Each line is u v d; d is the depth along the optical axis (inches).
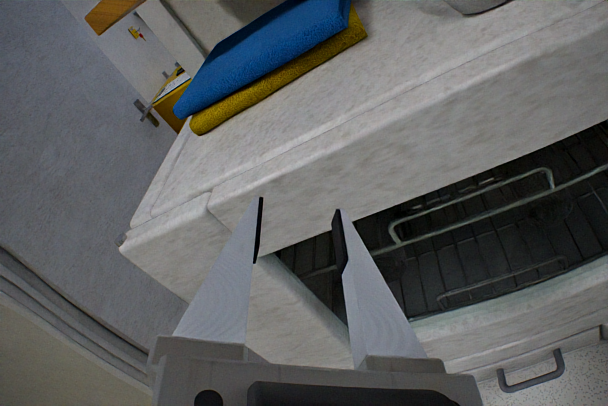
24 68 48.66
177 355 3.32
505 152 7.68
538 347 13.03
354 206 8.80
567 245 14.00
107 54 74.98
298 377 3.41
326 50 10.94
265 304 11.56
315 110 9.33
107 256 53.33
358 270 5.93
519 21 7.18
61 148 51.77
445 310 14.52
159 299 58.70
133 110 66.73
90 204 53.57
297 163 8.13
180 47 20.47
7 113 44.83
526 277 14.17
